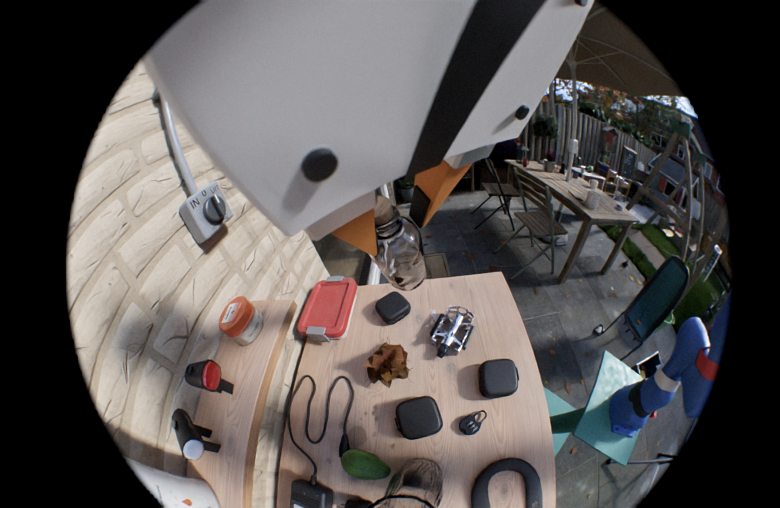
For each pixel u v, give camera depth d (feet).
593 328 3.120
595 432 0.655
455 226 7.435
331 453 0.776
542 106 6.449
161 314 0.365
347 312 1.394
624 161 6.081
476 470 0.601
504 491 0.436
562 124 6.769
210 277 0.707
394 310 1.446
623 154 5.853
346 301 1.464
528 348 1.087
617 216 2.590
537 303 4.203
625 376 0.844
